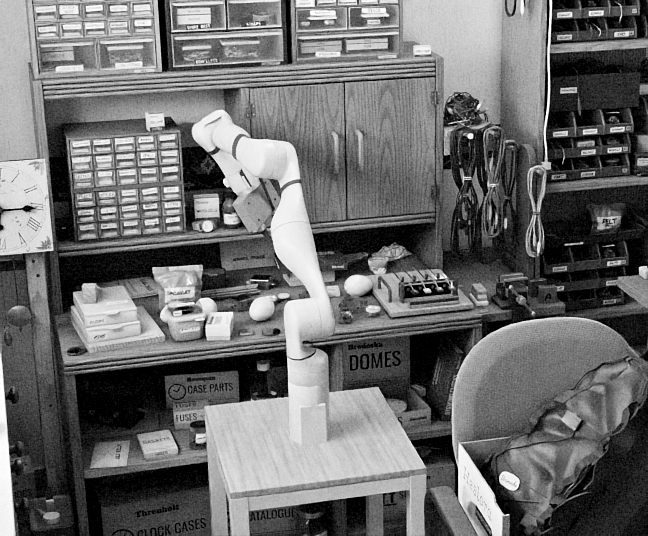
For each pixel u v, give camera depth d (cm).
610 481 263.5
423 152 385.6
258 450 314.9
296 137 373.1
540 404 285.4
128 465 353.0
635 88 402.1
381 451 314.5
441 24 407.1
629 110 402.0
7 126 378.4
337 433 323.2
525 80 395.5
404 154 384.0
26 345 399.0
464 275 404.1
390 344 400.5
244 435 322.2
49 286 387.8
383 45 379.0
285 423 328.3
